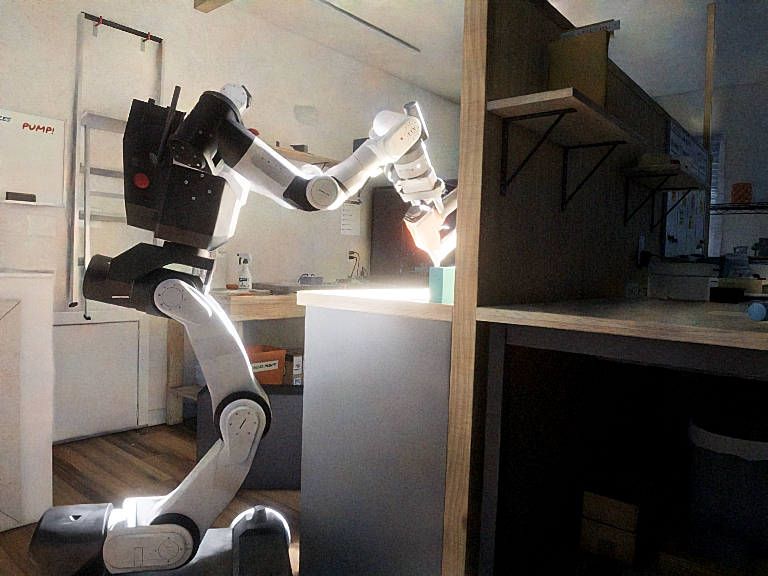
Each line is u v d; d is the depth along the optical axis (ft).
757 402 5.774
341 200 4.275
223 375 4.538
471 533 4.210
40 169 8.816
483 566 4.169
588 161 5.659
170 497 4.676
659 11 10.957
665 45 12.602
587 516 5.069
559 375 5.357
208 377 4.508
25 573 5.444
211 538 5.268
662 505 6.120
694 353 3.260
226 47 11.346
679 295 6.251
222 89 4.420
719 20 11.192
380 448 4.699
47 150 8.879
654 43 12.524
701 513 5.254
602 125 4.348
